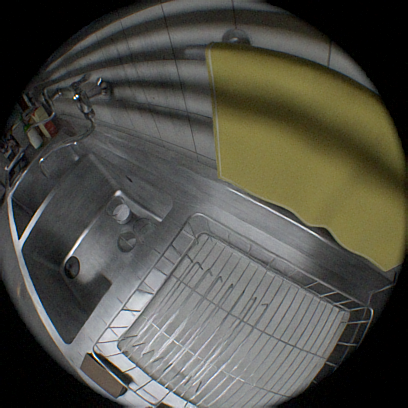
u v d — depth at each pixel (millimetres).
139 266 384
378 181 103
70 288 613
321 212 178
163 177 488
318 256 312
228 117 170
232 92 143
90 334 308
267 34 120
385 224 114
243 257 359
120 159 564
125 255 673
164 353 281
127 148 483
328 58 102
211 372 251
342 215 167
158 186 483
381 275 202
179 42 182
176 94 275
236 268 352
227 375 225
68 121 676
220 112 169
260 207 320
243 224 399
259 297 316
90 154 624
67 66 356
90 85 389
